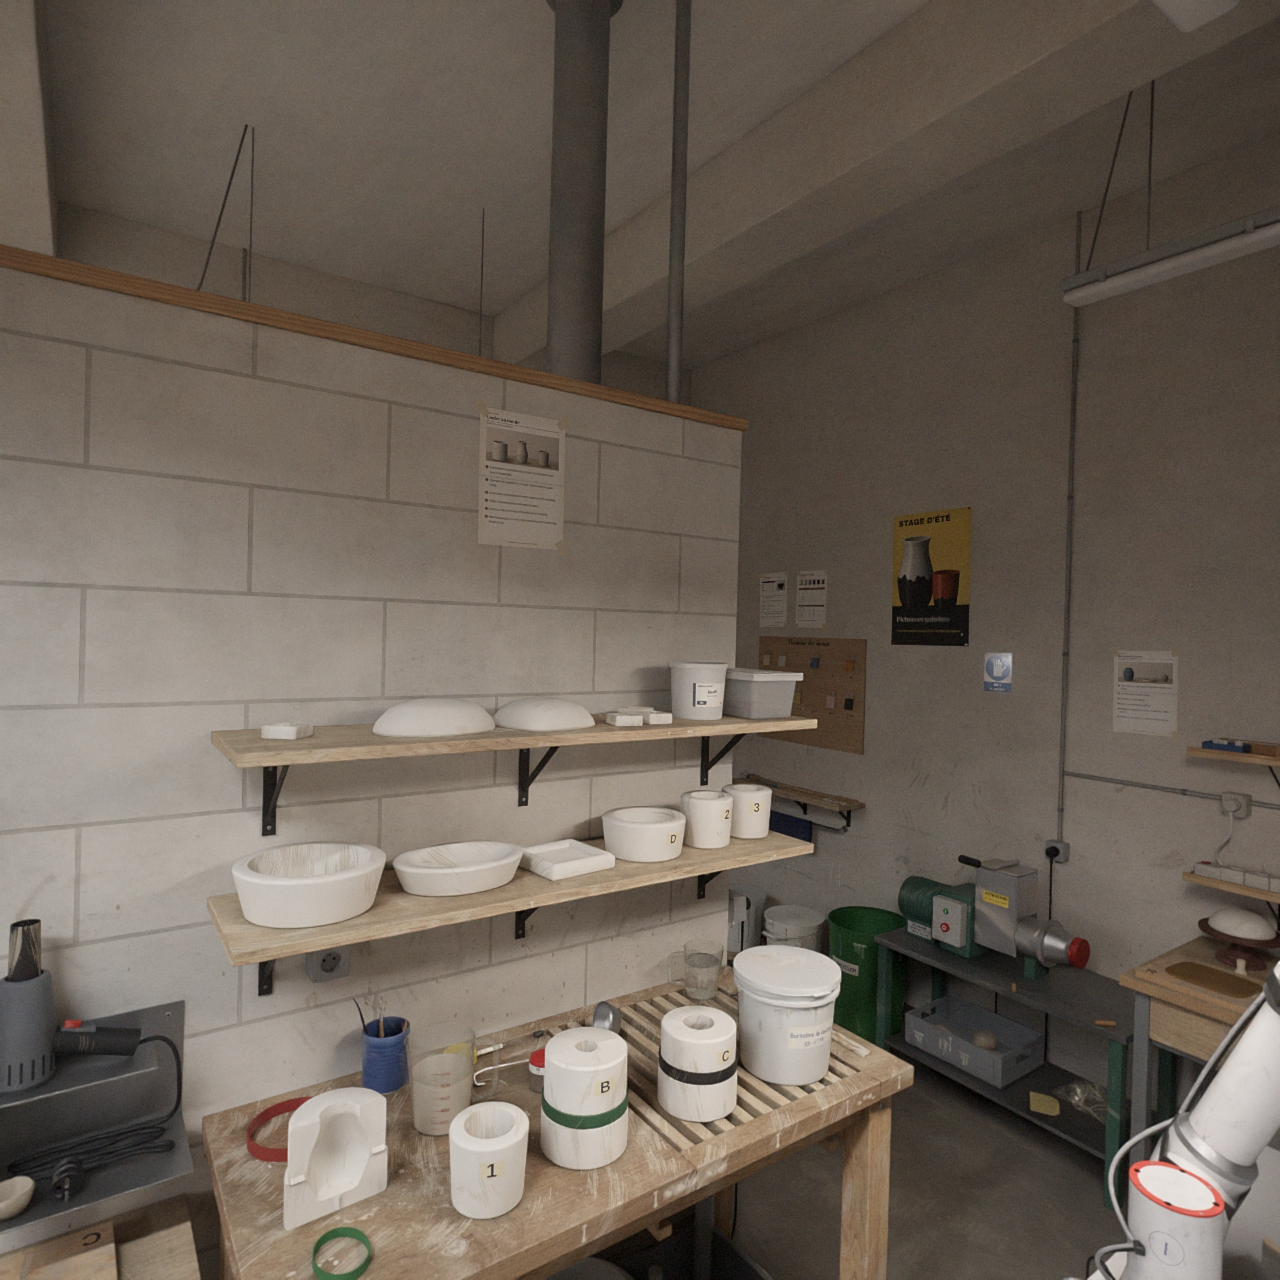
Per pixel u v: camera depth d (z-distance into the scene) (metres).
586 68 2.002
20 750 1.289
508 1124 1.294
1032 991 2.743
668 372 2.075
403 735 1.427
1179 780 2.756
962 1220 2.410
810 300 3.936
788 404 4.324
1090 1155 2.732
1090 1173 2.639
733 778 4.351
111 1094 1.368
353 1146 1.272
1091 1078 2.977
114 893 1.366
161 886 1.406
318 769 1.553
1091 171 2.795
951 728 3.481
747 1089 1.612
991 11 1.922
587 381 2.019
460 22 2.184
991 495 3.346
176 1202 1.411
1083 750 3.021
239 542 1.465
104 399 1.342
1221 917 2.459
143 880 1.390
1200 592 2.714
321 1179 1.240
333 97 2.511
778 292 3.854
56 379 1.305
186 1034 1.433
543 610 1.828
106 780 1.356
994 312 3.350
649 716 1.719
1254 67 2.272
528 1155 1.365
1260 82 2.332
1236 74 2.302
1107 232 2.983
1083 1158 2.715
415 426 1.648
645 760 2.003
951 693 3.484
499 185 2.986
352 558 1.581
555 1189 1.284
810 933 3.737
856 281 3.711
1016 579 3.250
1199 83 2.343
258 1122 1.420
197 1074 1.445
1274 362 2.556
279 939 1.258
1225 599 2.654
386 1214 1.220
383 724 1.441
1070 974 2.892
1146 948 2.832
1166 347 2.813
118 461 1.356
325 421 1.546
